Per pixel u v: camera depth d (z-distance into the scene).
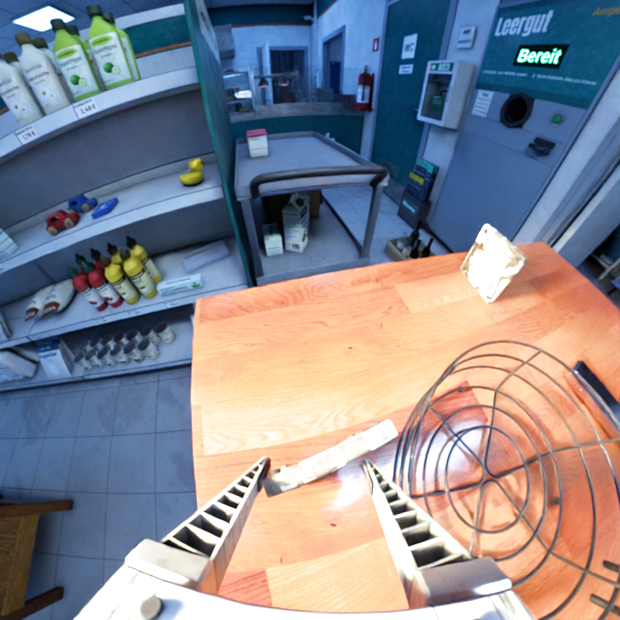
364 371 0.276
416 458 0.202
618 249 1.314
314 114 2.230
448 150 1.371
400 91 1.578
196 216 0.876
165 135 0.591
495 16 0.591
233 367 0.285
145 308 0.748
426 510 0.164
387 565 0.135
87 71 0.264
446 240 1.699
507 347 0.277
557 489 0.144
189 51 0.417
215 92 0.427
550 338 0.277
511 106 0.807
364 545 0.150
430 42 1.042
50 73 0.236
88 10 0.188
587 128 0.501
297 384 0.269
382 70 1.661
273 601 0.119
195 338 0.315
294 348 0.302
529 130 0.744
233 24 2.410
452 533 0.145
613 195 0.582
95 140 0.511
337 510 0.175
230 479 0.197
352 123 2.385
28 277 0.767
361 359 0.287
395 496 0.093
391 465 0.200
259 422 0.239
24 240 0.516
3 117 0.330
